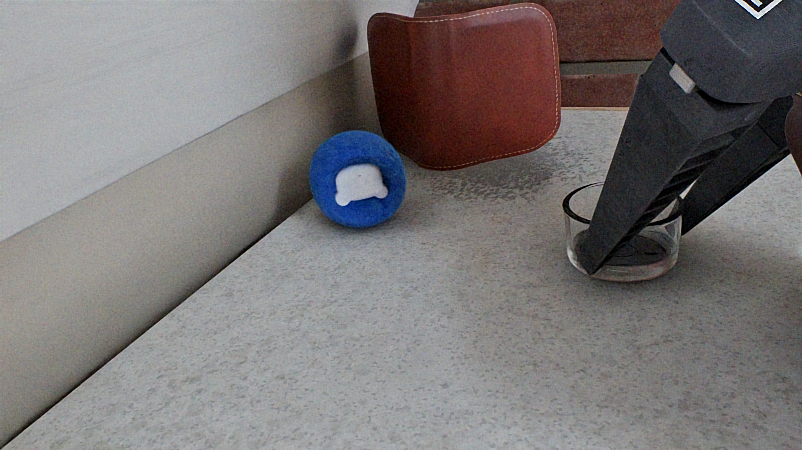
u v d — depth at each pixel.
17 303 0.299
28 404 0.307
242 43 0.399
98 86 0.303
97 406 0.294
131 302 0.362
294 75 0.483
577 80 0.628
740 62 0.194
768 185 0.423
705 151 0.238
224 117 0.420
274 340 0.327
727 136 0.244
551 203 0.435
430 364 0.297
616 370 0.279
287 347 0.321
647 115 0.241
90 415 0.289
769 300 0.310
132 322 0.363
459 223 0.423
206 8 0.350
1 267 0.291
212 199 0.417
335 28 0.509
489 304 0.335
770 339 0.285
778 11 0.192
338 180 0.416
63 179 0.310
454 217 0.432
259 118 0.455
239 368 0.309
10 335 0.297
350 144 0.407
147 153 0.362
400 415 0.269
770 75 0.197
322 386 0.291
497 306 0.333
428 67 0.477
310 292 0.365
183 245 0.396
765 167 0.321
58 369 0.321
